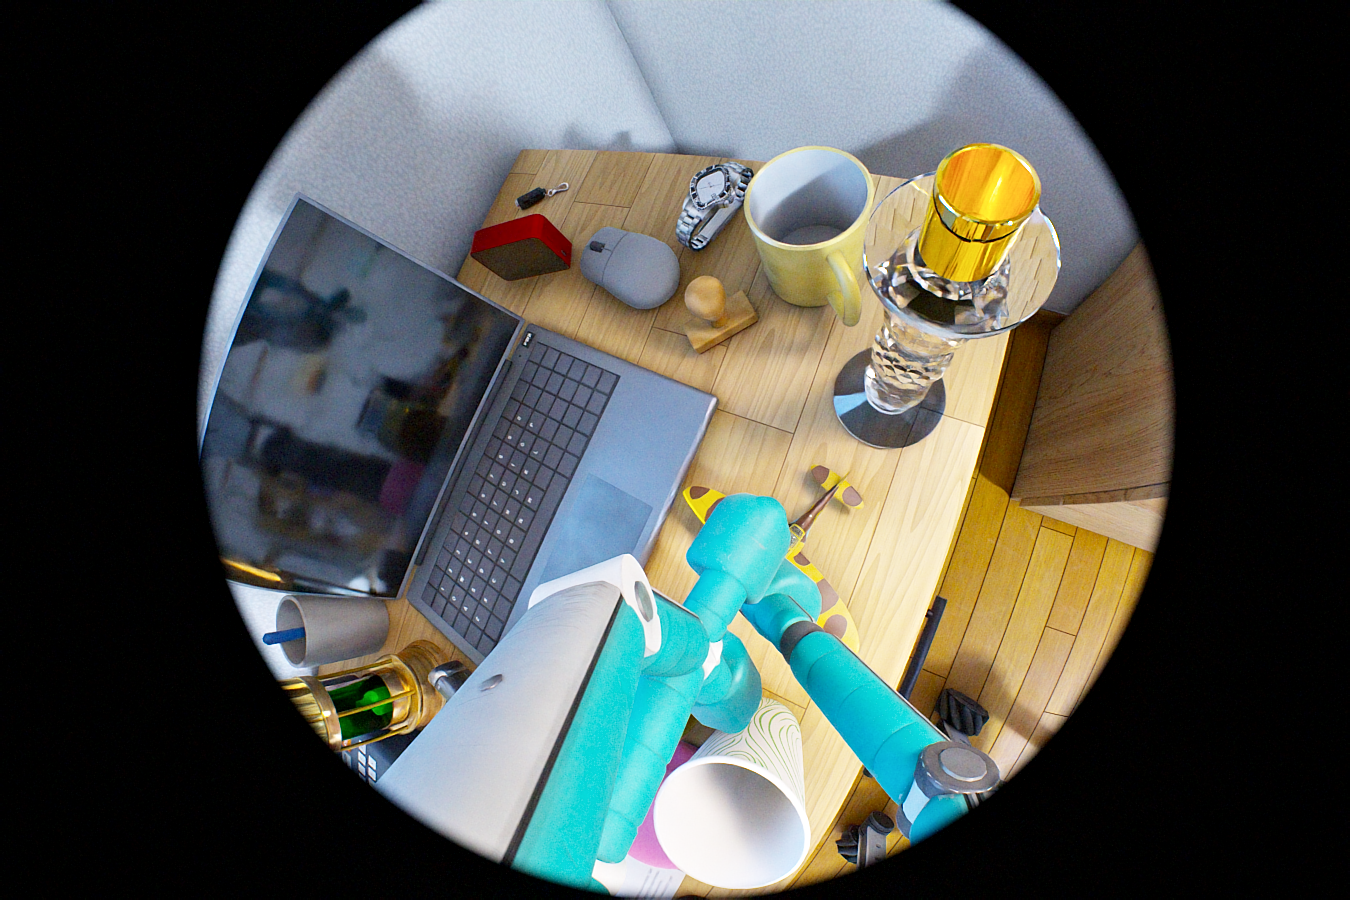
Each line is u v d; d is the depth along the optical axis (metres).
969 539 0.843
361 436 0.324
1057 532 0.787
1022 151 0.515
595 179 0.443
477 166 0.467
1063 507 0.622
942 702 0.741
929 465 0.286
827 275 0.285
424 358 0.345
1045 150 0.492
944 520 0.275
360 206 0.369
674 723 0.081
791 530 0.277
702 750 0.212
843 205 0.305
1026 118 0.462
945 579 0.842
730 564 0.104
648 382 0.354
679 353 0.366
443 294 0.341
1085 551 0.760
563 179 0.459
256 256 0.299
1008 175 0.102
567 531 0.348
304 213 0.250
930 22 0.401
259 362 0.256
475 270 0.472
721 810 0.230
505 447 0.386
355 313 0.296
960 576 0.833
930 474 0.284
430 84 0.381
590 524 0.343
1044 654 0.744
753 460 0.326
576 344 0.386
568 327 0.410
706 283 0.294
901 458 0.293
